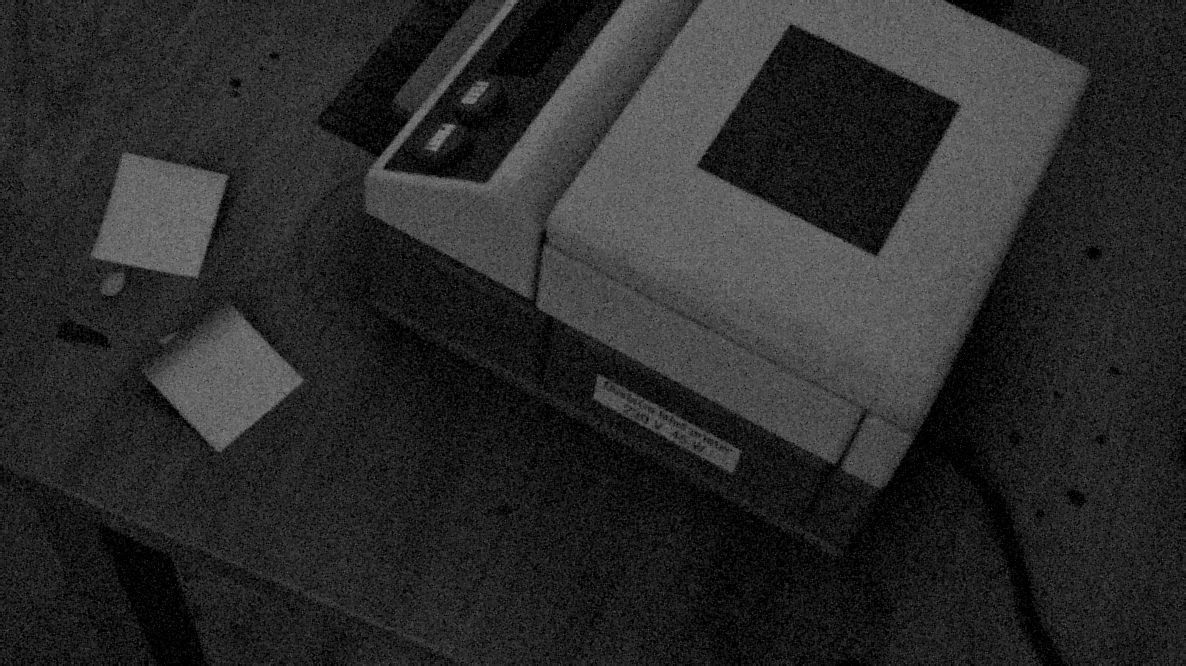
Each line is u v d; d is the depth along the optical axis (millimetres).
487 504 698
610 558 691
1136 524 728
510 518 696
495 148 626
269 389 715
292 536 680
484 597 675
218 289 741
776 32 665
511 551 688
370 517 689
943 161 638
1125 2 906
